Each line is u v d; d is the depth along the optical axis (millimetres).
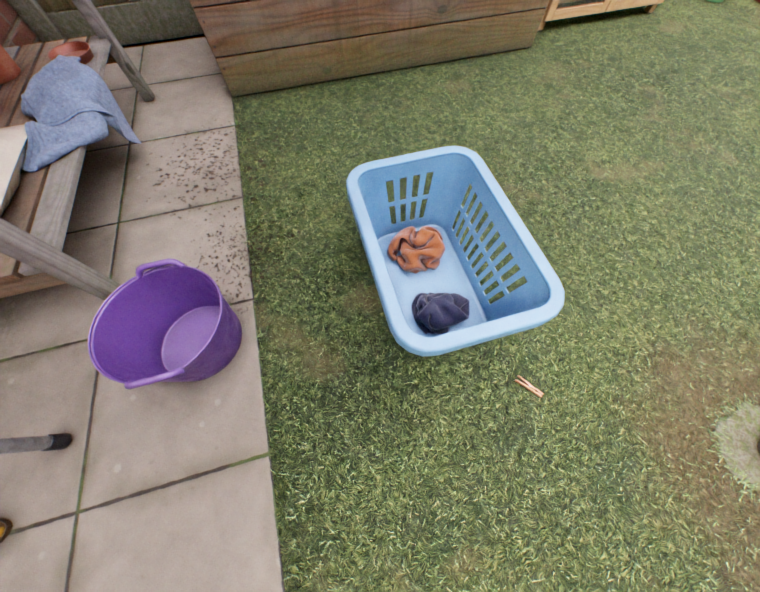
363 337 793
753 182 1036
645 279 867
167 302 769
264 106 1257
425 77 1344
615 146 1126
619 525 610
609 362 760
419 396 727
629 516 617
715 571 577
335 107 1250
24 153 750
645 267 886
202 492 642
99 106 875
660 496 632
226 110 1247
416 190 1034
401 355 773
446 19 1242
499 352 774
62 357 778
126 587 574
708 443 676
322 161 1103
